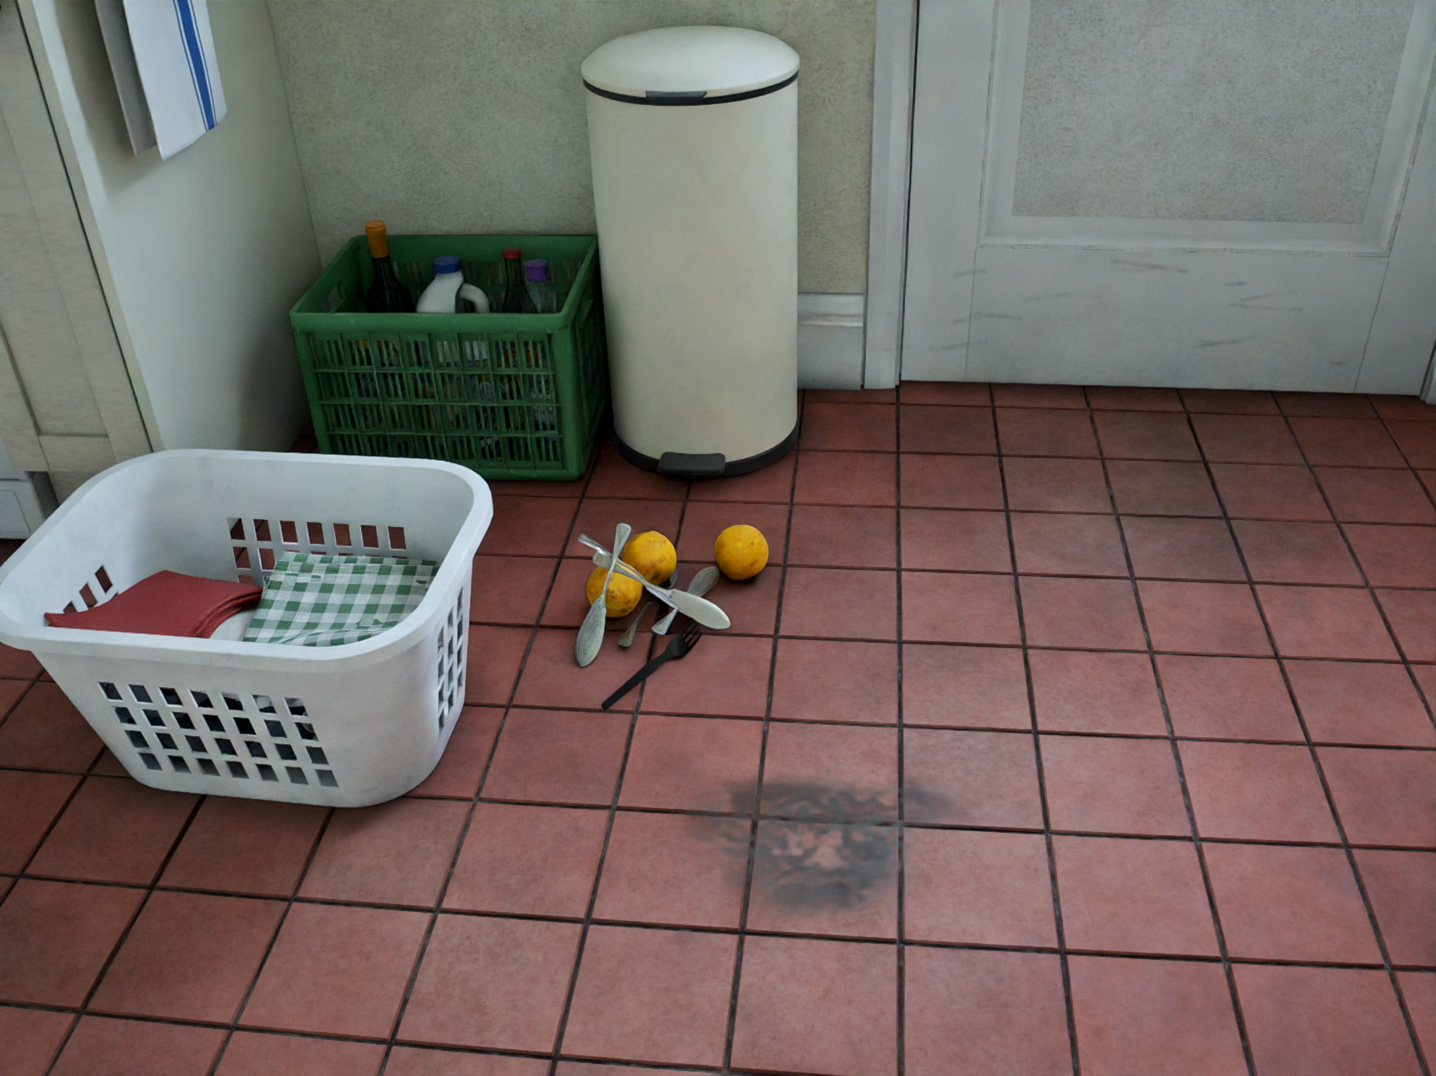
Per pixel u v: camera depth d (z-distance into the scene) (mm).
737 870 1316
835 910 1271
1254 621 1615
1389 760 1408
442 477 1475
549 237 2016
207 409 1777
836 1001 1185
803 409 2099
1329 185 1888
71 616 1403
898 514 1844
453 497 1476
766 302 1805
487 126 1973
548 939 1252
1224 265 1974
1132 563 1724
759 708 1515
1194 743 1442
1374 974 1183
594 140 1723
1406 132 1839
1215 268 1978
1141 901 1265
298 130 2007
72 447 1685
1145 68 1825
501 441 1897
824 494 1886
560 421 1875
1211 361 2067
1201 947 1217
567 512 1869
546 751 1467
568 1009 1191
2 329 1599
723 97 1613
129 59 1480
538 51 1899
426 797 1419
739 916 1268
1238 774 1401
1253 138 1863
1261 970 1193
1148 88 1840
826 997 1189
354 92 1963
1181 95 1840
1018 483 1894
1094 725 1472
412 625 1238
